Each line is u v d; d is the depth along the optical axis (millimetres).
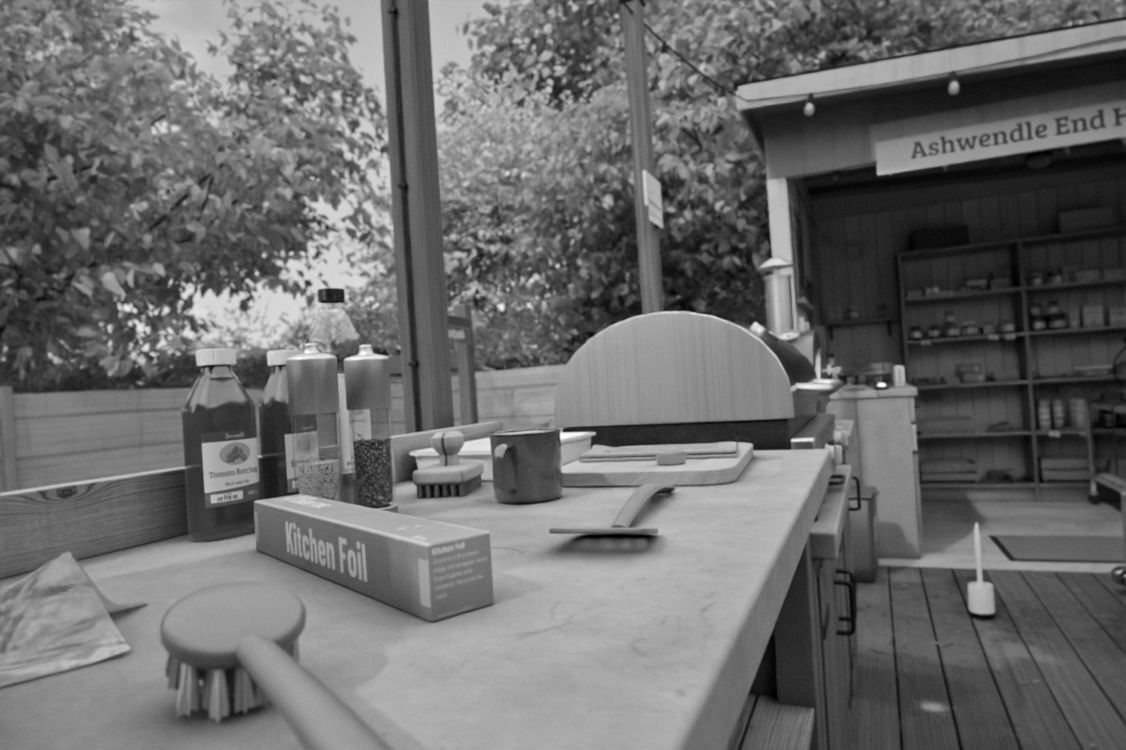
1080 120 3280
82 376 9387
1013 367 5294
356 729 218
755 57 9550
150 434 8528
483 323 12476
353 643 385
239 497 723
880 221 5654
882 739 1960
